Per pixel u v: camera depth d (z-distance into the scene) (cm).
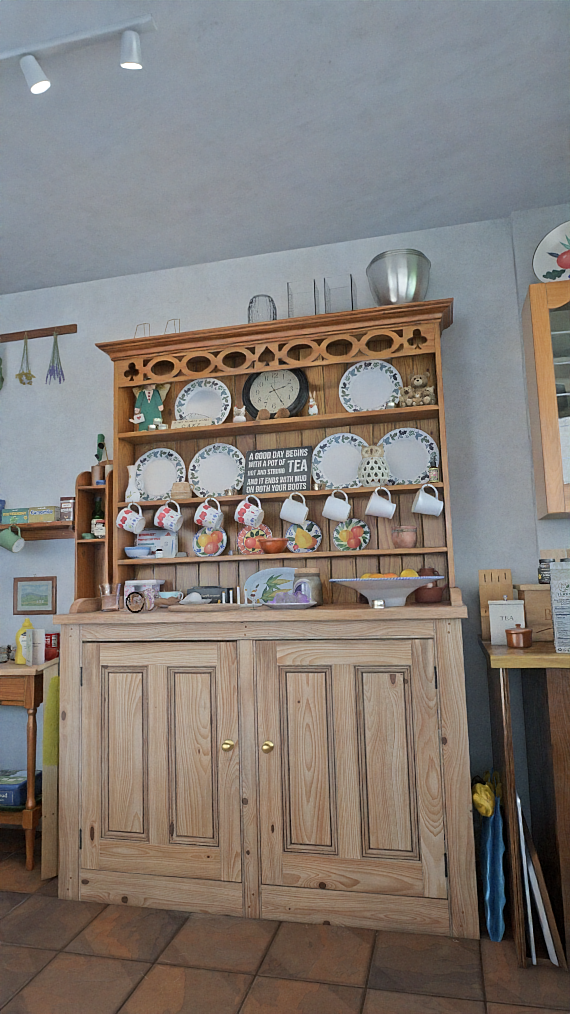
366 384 274.5
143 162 230.2
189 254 296.0
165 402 297.9
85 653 234.7
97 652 233.6
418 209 265.1
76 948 194.9
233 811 215.3
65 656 236.4
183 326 303.6
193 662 224.5
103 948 194.5
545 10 172.1
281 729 214.8
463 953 186.2
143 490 291.5
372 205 261.4
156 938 199.4
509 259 270.4
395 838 203.2
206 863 215.6
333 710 211.2
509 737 185.4
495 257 271.9
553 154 232.2
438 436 266.4
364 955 187.0
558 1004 162.3
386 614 208.6
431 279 277.5
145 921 209.8
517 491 259.3
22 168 231.2
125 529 275.3
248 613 219.6
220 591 272.6
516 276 265.2
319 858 207.0
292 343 269.9
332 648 213.6
